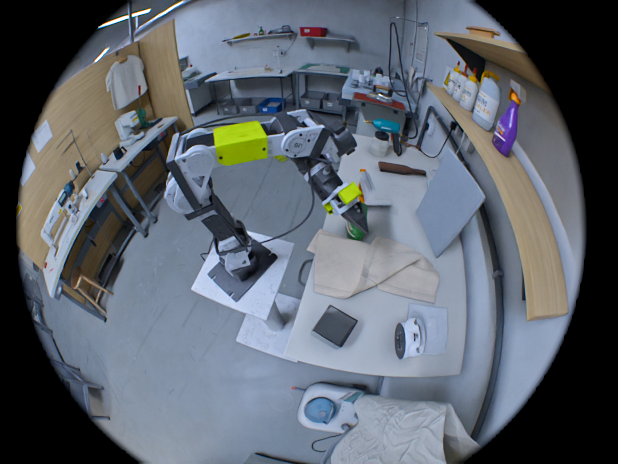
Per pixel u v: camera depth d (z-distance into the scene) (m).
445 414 0.143
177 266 1.534
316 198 1.957
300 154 0.329
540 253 0.152
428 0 0.557
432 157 0.941
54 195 0.724
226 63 2.932
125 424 0.518
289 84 3.137
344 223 0.715
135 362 0.993
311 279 0.598
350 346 0.481
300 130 0.295
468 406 0.248
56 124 0.480
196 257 1.589
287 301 1.381
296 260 1.583
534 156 0.242
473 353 0.384
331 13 1.855
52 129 0.452
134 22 1.158
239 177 2.154
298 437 0.807
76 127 0.776
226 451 0.670
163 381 0.958
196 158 0.260
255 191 2.021
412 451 0.105
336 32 2.146
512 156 0.327
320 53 2.534
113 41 1.357
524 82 0.168
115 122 1.212
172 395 0.903
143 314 1.257
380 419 0.248
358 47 2.276
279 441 0.782
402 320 0.513
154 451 0.436
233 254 0.466
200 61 2.901
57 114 0.437
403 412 0.211
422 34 1.028
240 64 2.932
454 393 0.357
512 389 0.127
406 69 1.887
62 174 0.784
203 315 1.310
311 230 1.744
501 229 0.428
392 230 0.697
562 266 0.122
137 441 0.434
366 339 0.489
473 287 0.526
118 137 1.409
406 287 0.568
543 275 0.129
